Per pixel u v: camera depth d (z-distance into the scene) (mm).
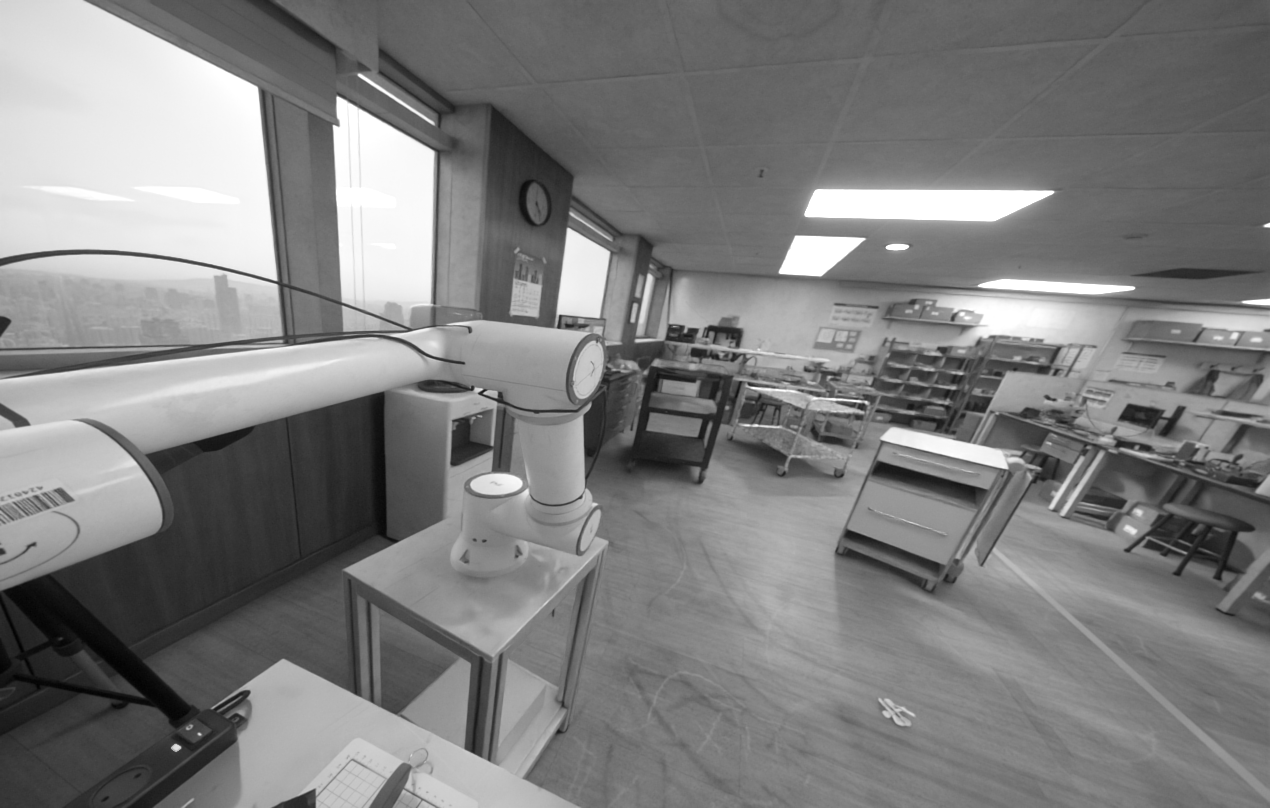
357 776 425
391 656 1220
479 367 451
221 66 936
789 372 4784
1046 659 1494
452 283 2077
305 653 1199
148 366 254
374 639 766
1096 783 1066
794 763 1035
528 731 936
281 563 1444
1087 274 3796
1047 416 3524
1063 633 1649
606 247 4038
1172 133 1464
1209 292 4023
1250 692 1439
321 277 1389
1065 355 5166
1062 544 2471
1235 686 1460
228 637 1225
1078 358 5131
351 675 780
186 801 392
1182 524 2465
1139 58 1135
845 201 2515
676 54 1321
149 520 172
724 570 1835
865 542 2055
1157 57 1125
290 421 1338
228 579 1290
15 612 890
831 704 1215
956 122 1543
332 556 1629
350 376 355
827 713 1184
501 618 629
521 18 1235
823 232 3313
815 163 2032
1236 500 2437
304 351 334
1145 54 1119
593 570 866
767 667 1325
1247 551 2325
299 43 1062
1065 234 2718
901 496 1839
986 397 5557
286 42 1036
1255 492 1938
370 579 684
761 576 1819
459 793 420
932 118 1533
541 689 961
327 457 1501
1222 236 2447
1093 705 1312
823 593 1744
